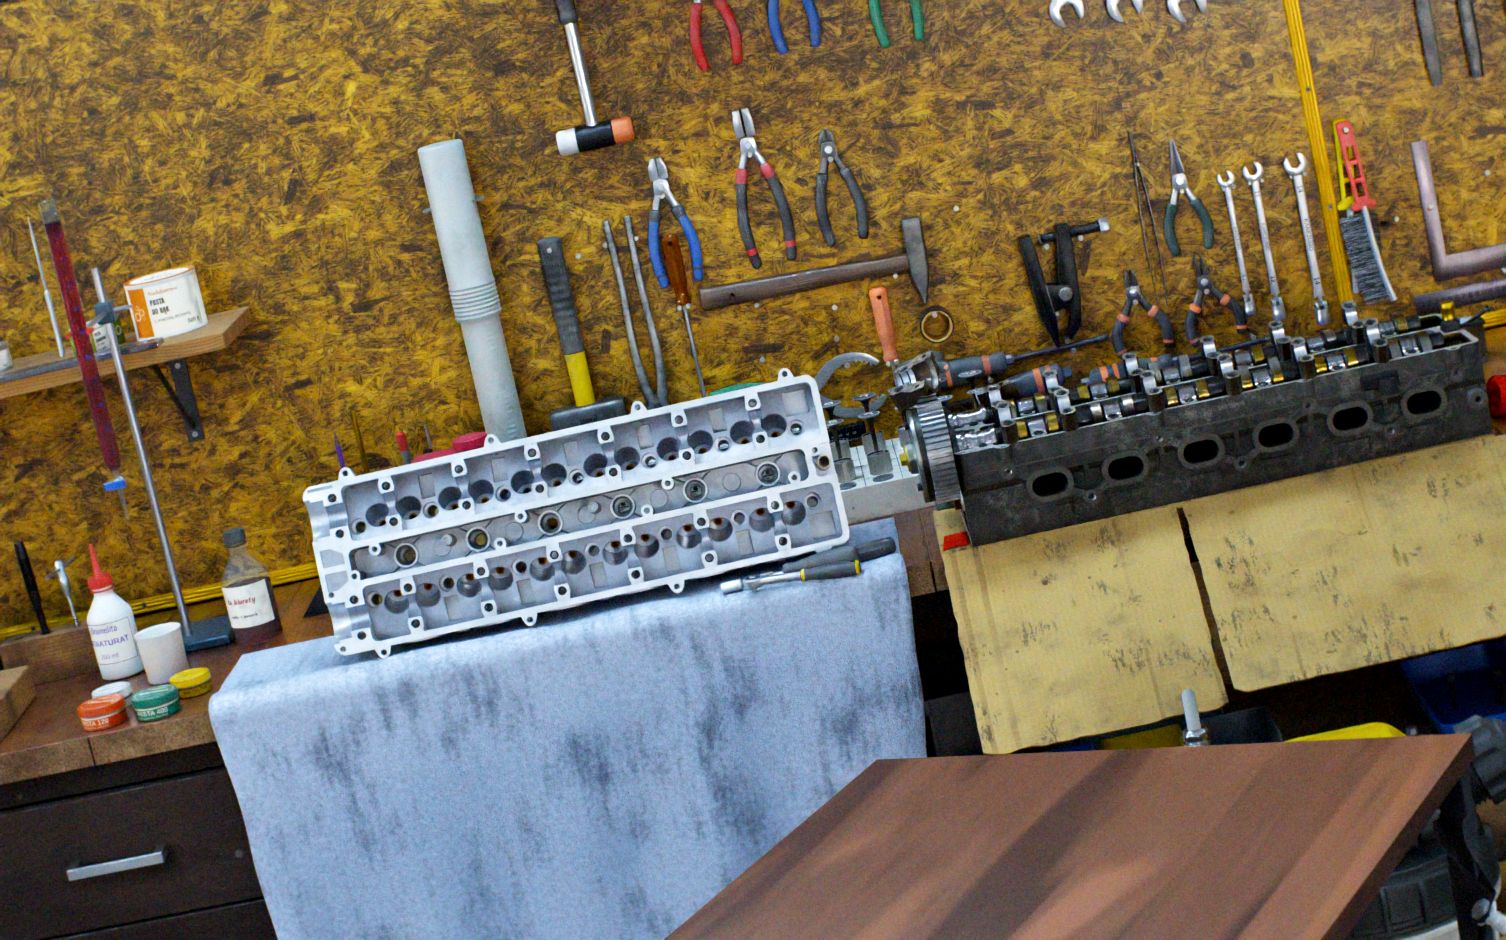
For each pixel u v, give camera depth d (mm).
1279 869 2473
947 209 4277
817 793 3800
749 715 3778
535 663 3764
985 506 3715
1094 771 2808
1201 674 3562
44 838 3861
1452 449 3700
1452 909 3155
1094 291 4300
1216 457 3690
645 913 3838
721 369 4326
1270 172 4263
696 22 4210
